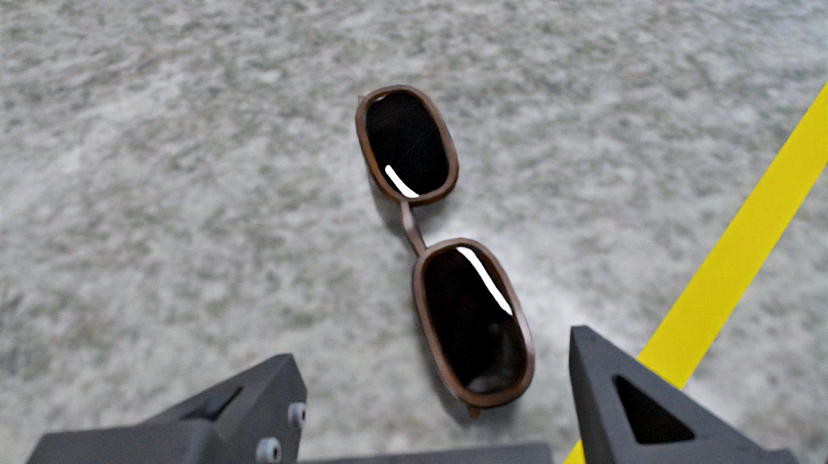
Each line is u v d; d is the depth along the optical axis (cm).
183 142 21.2
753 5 23.6
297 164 20.7
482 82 22.1
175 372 17.6
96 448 8.8
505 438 16.6
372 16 23.7
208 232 19.6
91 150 21.1
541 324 18.0
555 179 20.2
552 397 17.1
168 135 21.3
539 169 20.4
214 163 20.8
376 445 16.6
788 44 22.7
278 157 20.8
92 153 21.1
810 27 23.0
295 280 18.8
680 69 22.2
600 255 19.0
